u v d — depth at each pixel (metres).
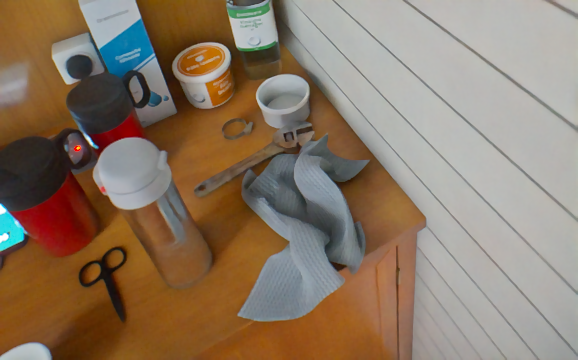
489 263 0.511
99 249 0.589
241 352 0.576
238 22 0.800
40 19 0.697
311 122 0.785
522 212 0.421
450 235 0.577
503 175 0.430
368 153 0.725
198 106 0.813
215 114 0.805
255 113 0.806
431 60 0.477
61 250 0.566
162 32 0.827
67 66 0.706
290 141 0.732
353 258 0.537
